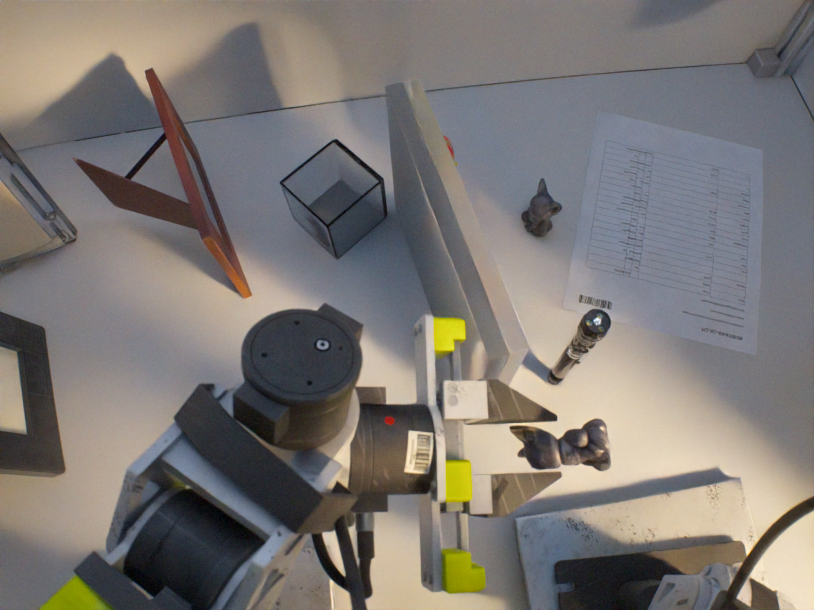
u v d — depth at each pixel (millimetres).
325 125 745
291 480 264
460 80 753
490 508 345
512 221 686
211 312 649
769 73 761
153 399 612
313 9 621
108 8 576
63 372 625
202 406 281
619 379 611
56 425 593
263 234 686
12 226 616
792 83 764
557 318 639
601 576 516
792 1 679
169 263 674
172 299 656
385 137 736
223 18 614
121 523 271
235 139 740
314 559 536
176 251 680
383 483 334
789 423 587
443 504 366
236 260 646
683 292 647
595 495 566
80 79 656
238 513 266
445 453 352
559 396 606
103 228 694
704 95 756
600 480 572
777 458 574
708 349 621
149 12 590
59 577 542
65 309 654
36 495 573
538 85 764
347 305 649
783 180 703
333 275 664
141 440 595
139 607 242
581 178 707
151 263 674
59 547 553
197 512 284
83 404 610
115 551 267
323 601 521
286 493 263
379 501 337
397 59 706
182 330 642
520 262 666
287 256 674
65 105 688
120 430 599
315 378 272
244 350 275
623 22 691
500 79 760
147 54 641
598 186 702
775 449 577
